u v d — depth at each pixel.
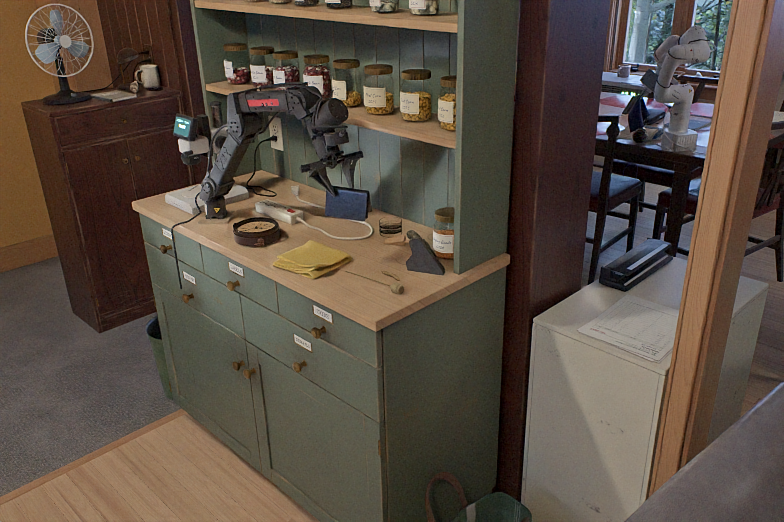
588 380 1.881
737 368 2.126
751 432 1.492
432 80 1.897
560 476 2.067
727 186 1.455
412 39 1.903
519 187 1.856
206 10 2.308
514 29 1.662
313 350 1.840
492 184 1.777
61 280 3.911
